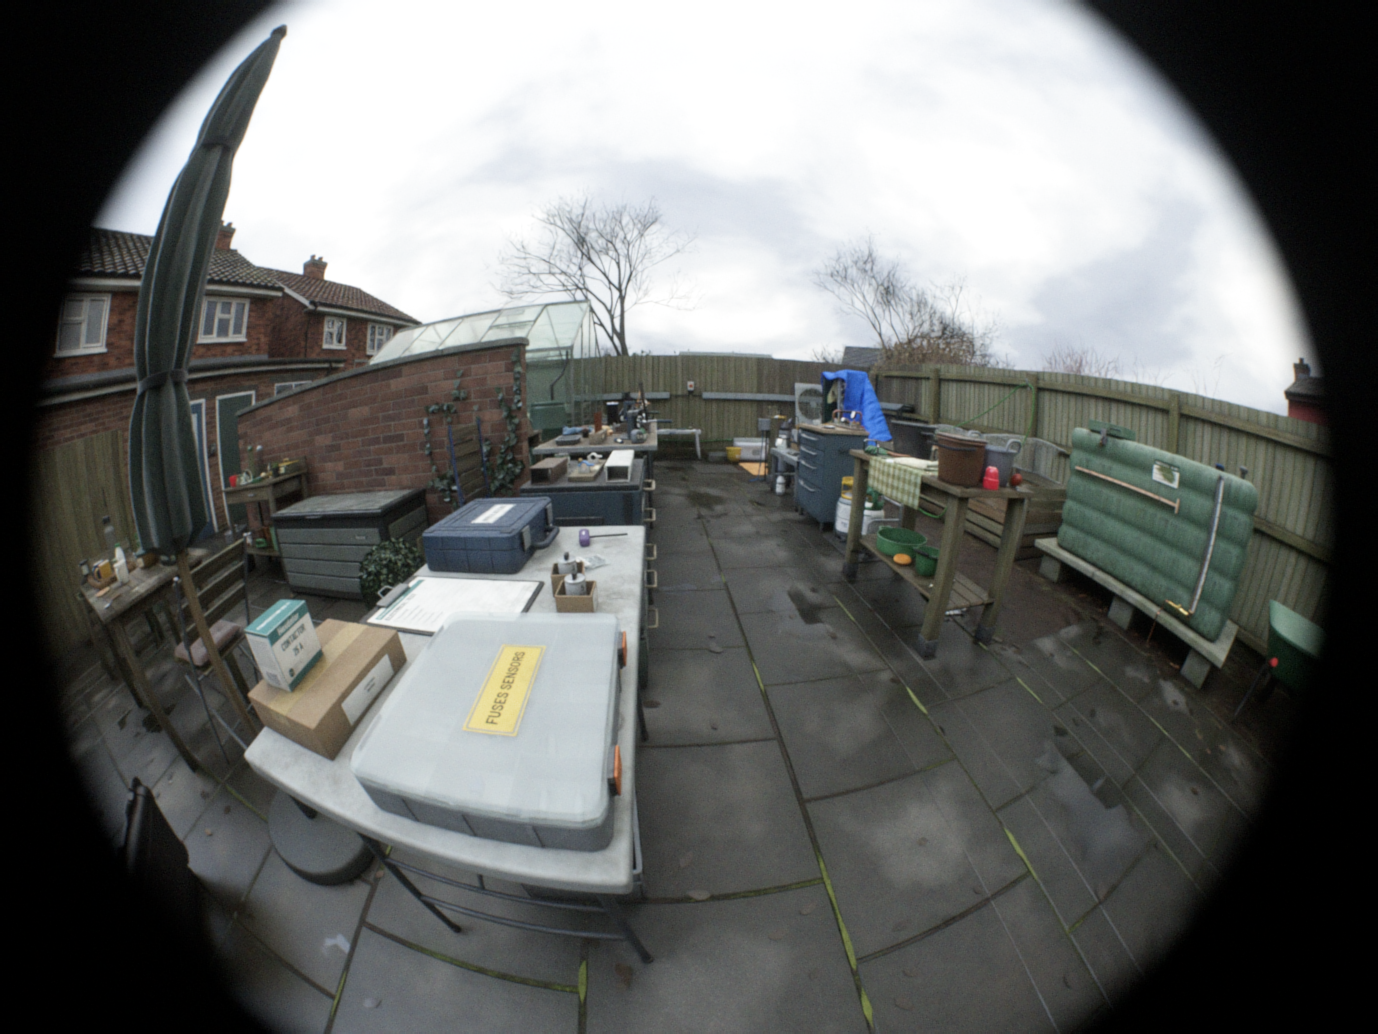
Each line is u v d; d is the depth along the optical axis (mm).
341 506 1980
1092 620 1608
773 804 1018
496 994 330
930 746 1135
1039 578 2292
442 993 273
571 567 758
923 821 834
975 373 4187
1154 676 896
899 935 477
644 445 1969
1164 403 1320
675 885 754
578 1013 331
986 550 2920
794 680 1616
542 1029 261
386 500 2091
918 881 630
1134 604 1296
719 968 491
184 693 688
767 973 461
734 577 2619
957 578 1866
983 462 1528
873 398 5503
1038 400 3122
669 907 683
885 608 2150
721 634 1988
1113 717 852
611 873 252
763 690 1564
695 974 476
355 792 263
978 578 2421
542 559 929
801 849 841
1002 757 968
